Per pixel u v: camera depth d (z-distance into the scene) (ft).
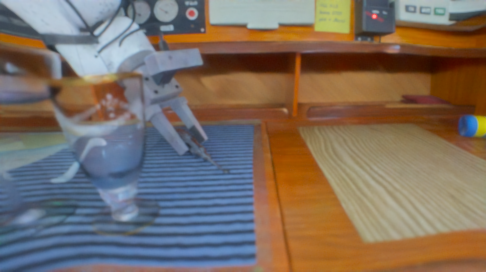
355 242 0.732
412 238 0.733
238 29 1.731
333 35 1.780
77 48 1.134
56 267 0.621
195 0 1.662
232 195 0.964
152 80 1.274
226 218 0.830
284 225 0.817
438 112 2.227
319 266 0.650
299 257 0.681
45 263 0.638
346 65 2.823
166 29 1.687
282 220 0.869
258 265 0.656
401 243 0.717
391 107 2.182
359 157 1.325
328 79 2.841
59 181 0.999
